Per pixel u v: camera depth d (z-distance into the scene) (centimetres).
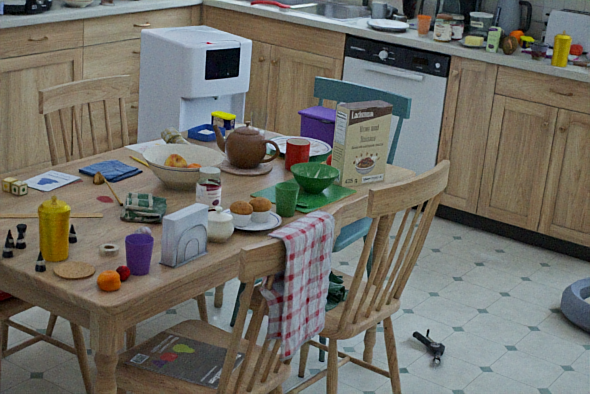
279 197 297.9
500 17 520.9
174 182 310.5
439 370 375.8
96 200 300.2
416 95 514.9
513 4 517.7
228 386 264.5
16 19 470.3
